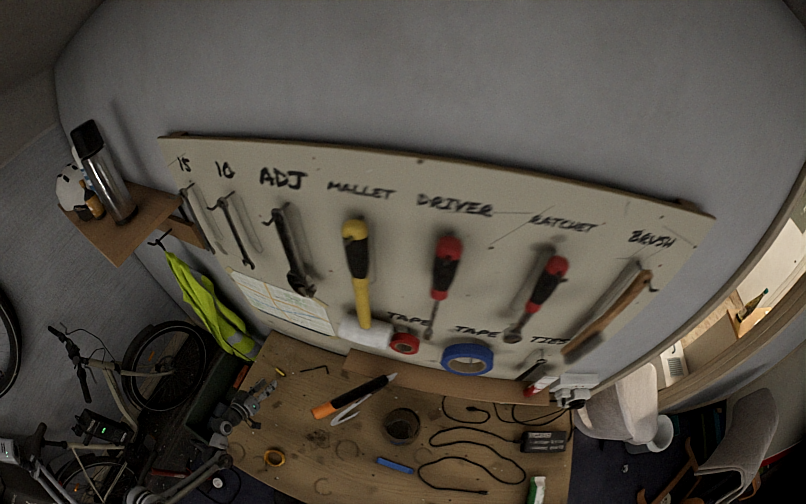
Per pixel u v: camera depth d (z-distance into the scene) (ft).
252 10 0.832
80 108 1.706
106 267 3.408
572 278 1.057
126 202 1.542
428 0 0.688
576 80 0.683
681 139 0.603
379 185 1.065
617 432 2.025
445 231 1.111
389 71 0.876
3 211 1.321
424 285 1.383
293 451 1.962
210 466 1.244
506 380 1.970
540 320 1.314
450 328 1.603
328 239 1.375
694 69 0.442
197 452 3.281
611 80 0.629
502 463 1.758
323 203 1.222
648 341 1.330
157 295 4.677
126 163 1.919
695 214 0.636
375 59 0.861
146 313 4.335
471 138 0.940
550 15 0.593
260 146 1.121
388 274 1.411
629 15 0.476
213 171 1.338
